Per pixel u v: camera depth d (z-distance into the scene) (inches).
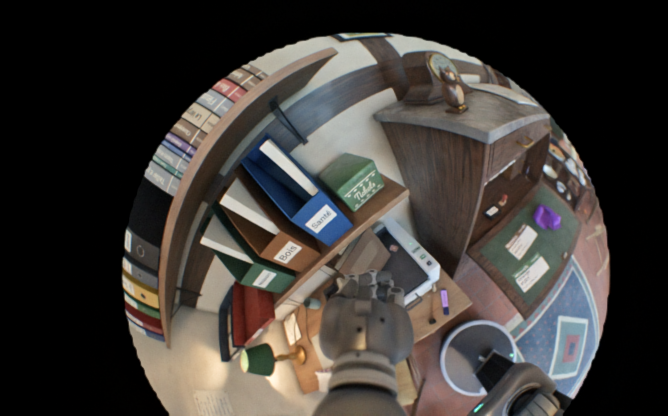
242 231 11.88
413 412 24.50
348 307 5.62
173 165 3.09
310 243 15.63
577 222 11.48
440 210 21.42
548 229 16.81
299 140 13.49
